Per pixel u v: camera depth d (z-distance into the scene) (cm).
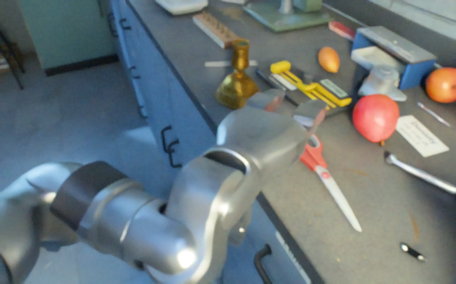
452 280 34.5
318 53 77.0
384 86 56.5
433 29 73.7
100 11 217.9
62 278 121.6
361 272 35.2
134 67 160.8
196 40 81.7
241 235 32.7
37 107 209.2
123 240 23.3
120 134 189.0
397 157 49.6
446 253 36.9
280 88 61.7
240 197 23.6
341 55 76.4
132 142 183.7
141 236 22.6
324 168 46.9
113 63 256.0
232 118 31.6
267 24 87.5
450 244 37.8
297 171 47.1
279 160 27.9
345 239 38.6
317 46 80.0
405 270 35.3
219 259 23.5
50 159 172.1
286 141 28.5
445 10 70.5
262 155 27.1
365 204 42.6
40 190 25.5
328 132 54.1
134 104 212.7
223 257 24.3
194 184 23.1
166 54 75.8
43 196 25.2
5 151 176.2
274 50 77.9
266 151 27.3
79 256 129.3
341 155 49.9
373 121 49.0
